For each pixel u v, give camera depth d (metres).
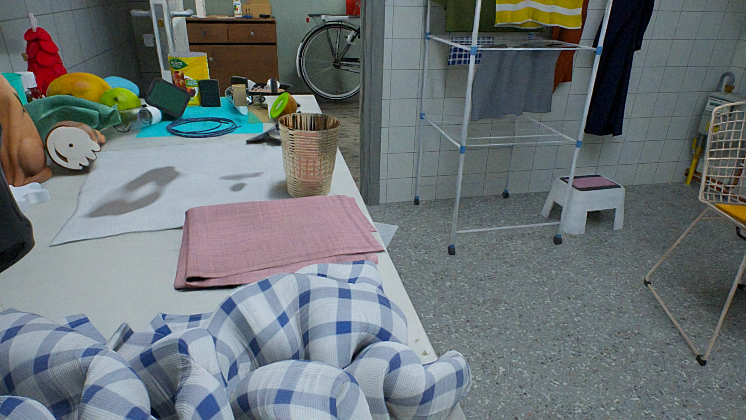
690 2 2.597
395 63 2.384
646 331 1.745
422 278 2.023
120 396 0.225
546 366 1.570
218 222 0.497
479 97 2.020
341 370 0.255
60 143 0.616
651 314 1.837
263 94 3.004
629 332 1.737
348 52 4.760
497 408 1.409
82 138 0.625
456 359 0.296
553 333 1.722
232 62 4.207
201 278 0.412
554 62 2.028
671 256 2.244
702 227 2.530
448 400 0.277
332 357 0.288
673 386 1.505
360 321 0.305
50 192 0.583
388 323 0.312
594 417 1.388
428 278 2.024
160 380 0.263
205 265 0.424
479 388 1.477
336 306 0.313
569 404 1.429
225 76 4.244
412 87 2.456
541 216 2.602
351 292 0.327
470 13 2.156
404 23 2.310
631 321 1.795
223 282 0.409
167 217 0.525
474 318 1.788
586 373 1.546
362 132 2.546
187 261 0.422
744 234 2.469
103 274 0.426
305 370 0.256
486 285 1.988
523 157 2.783
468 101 1.893
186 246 0.462
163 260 0.449
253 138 0.765
